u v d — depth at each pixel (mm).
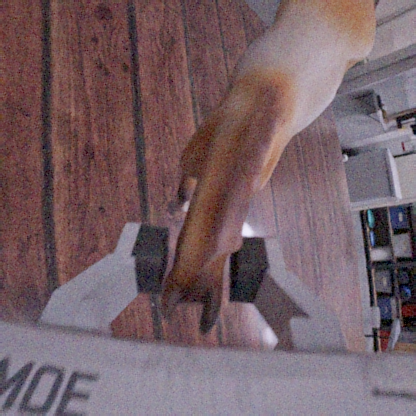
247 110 104
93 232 257
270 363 51
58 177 238
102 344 51
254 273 84
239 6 584
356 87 1793
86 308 64
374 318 3715
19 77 220
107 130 284
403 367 51
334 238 848
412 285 5100
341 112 2207
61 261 230
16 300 198
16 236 205
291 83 113
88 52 276
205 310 83
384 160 3020
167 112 357
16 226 206
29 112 224
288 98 112
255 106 104
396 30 3239
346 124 2506
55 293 66
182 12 414
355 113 2247
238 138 95
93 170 266
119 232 279
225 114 110
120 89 303
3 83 210
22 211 211
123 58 312
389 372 50
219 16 504
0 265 193
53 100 242
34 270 212
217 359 51
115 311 83
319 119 926
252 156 88
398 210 4877
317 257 703
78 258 242
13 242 203
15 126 214
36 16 237
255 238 94
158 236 89
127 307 272
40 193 224
